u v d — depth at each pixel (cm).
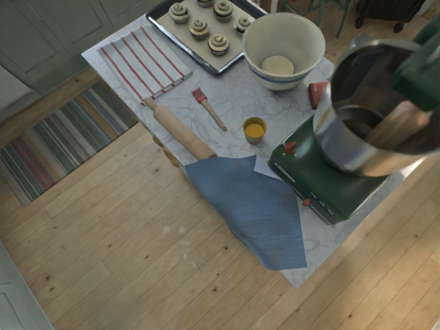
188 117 68.2
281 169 55.3
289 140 52.3
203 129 67.0
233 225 61.0
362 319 130.3
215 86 71.0
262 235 57.9
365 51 38.4
